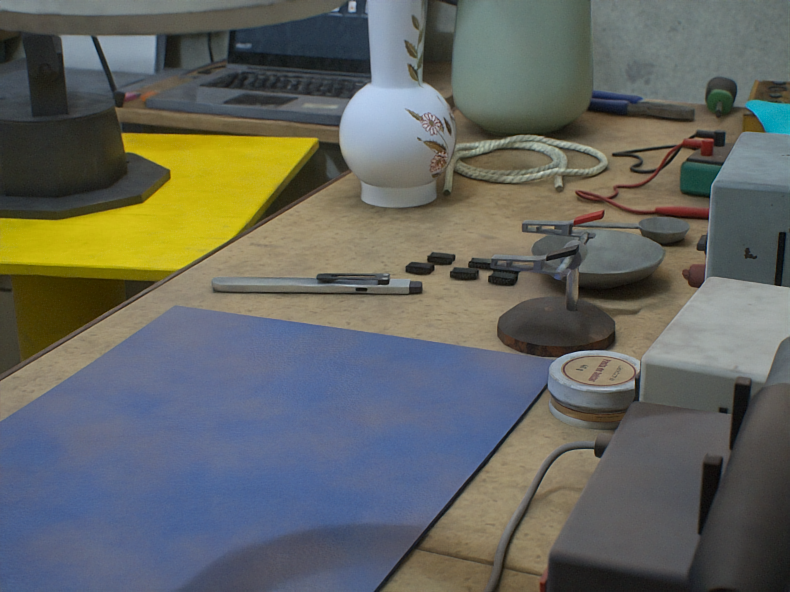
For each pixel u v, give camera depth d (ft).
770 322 2.245
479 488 2.374
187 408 2.666
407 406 2.662
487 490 2.367
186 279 3.383
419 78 3.856
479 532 2.237
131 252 3.766
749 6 6.809
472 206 3.913
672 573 1.522
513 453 2.494
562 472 2.423
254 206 4.149
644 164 4.302
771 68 6.867
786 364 1.752
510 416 2.615
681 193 4.002
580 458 2.471
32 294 4.336
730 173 2.603
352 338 2.982
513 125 4.556
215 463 2.450
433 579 2.108
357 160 3.855
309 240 3.651
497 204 3.927
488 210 3.875
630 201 3.936
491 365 2.840
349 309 3.177
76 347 2.989
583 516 1.639
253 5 1.557
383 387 2.745
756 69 6.900
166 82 7.135
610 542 1.583
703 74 7.019
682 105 4.858
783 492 1.434
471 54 4.529
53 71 4.101
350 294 3.268
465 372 2.809
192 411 2.653
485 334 3.023
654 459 1.771
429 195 3.947
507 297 3.233
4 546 2.193
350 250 3.569
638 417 1.887
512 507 2.311
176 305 3.187
